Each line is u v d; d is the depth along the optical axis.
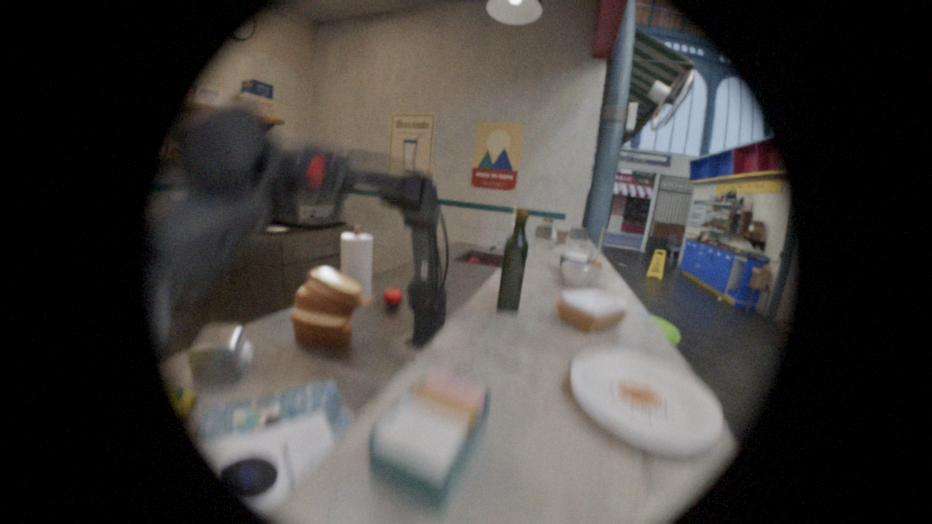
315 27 2.362
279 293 1.993
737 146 5.024
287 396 0.513
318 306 0.699
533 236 1.869
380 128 2.404
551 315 0.599
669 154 8.989
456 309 1.025
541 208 2.144
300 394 0.525
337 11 2.166
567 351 0.462
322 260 2.363
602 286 0.862
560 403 0.334
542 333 0.513
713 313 4.032
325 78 2.468
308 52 2.382
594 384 0.365
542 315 0.594
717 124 8.485
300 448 0.408
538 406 0.326
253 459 0.367
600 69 1.830
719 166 6.285
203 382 0.497
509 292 0.569
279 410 0.475
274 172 0.233
